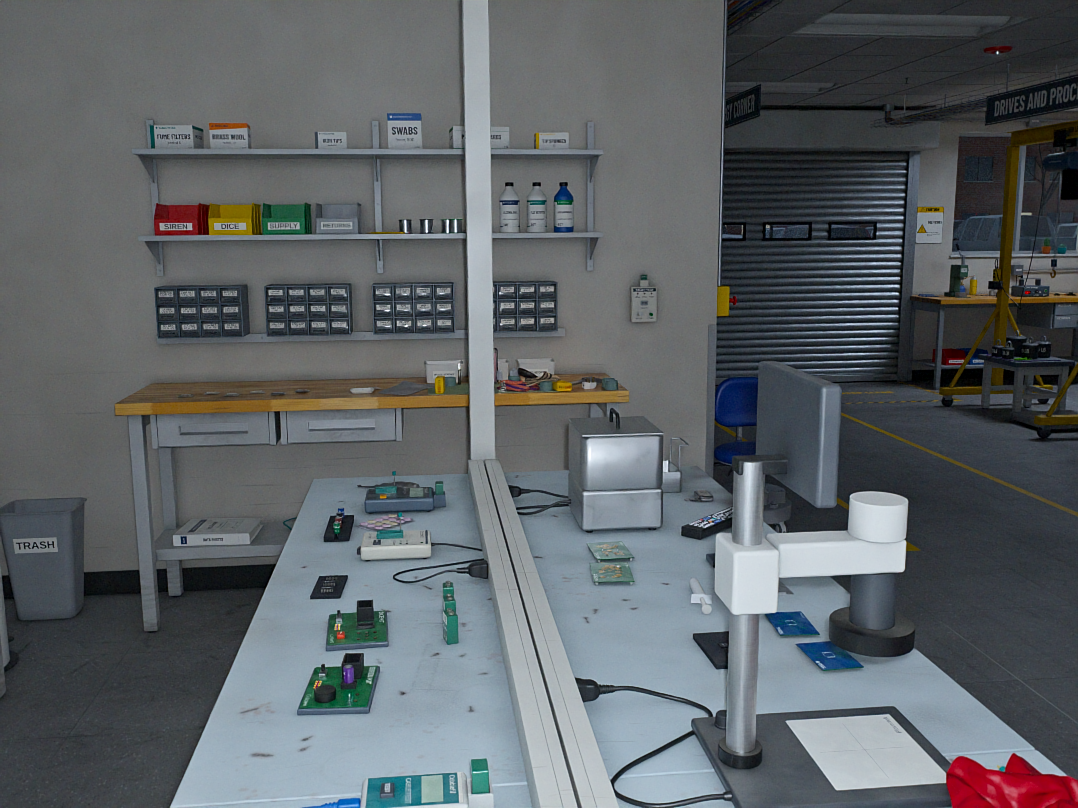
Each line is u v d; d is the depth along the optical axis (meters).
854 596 1.085
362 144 4.035
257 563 4.275
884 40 6.087
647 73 4.113
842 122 9.235
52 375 4.051
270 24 3.921
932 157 9.754
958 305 9.953
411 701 1.289
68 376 4.059
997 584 4.260
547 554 1.876
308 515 2.149
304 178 4.032
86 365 4.060
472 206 2.351
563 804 0.969
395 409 3.765
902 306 9.885
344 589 1.699
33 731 3.056
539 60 4.057
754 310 9.758
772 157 9.519
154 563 3.789
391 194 4.081
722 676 1.355
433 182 4.091
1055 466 6.375
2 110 3.866
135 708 3.200
